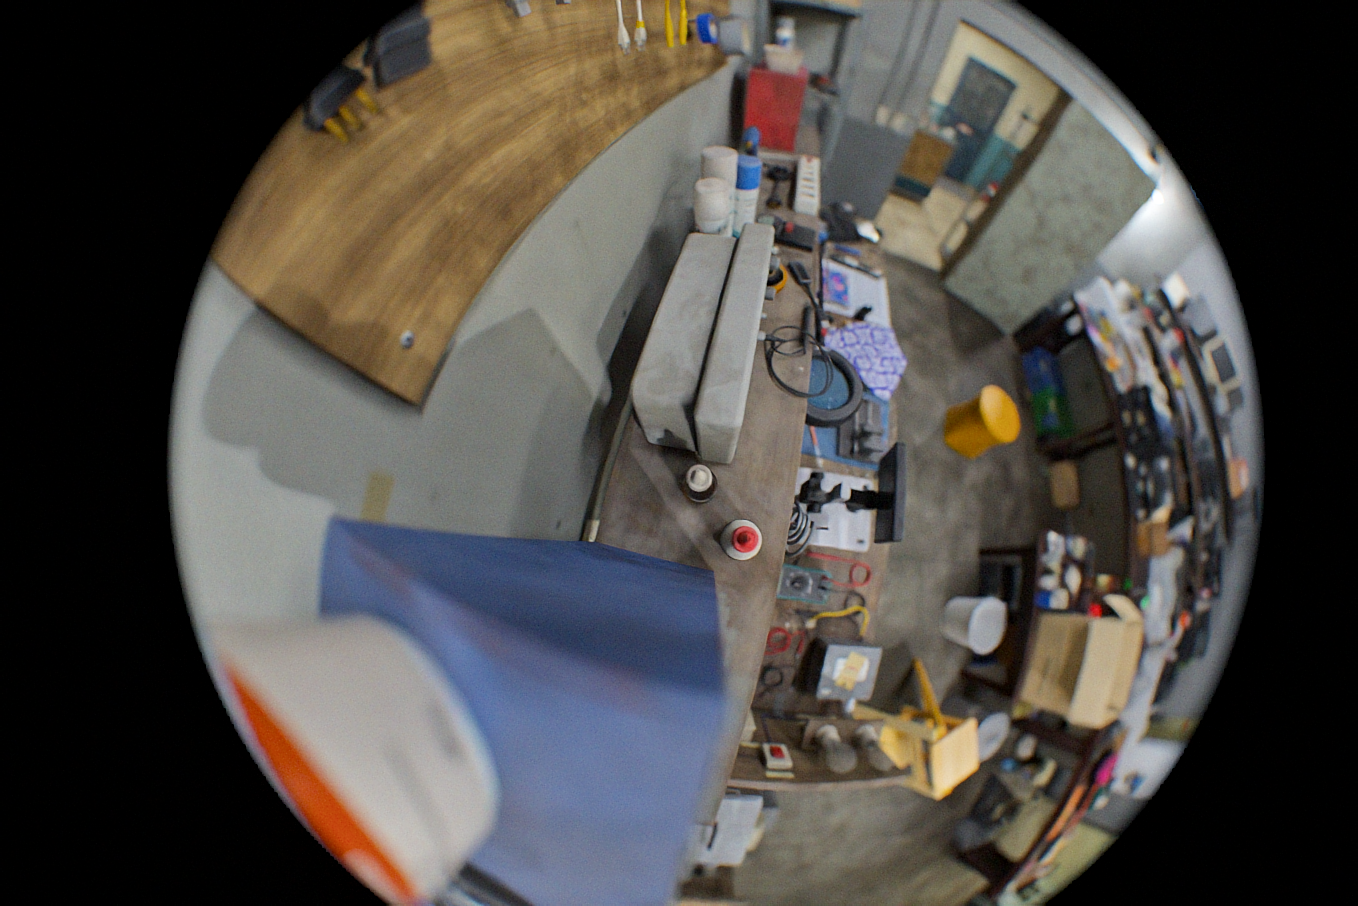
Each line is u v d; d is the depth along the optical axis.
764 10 0.363
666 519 0.393
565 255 0.261
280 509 0.059
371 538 0.070
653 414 0.320
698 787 0.051
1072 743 0.653
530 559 0.151
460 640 0.058
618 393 0.513
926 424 1.798
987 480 1.707
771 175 0.594
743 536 0.280
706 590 0.212
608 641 0.077
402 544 0.082
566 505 0.405
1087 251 0.967
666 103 0.298
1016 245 1.398
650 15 0.127
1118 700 0.405
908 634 1.461
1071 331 1.625
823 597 0.706
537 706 0.055
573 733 0.054
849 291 1.004
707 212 0.352
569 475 0.399
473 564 0.101
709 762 0.053
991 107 1.523
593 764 0.051
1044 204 0.983
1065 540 1.058
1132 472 0.864
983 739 0.907
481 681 0.055
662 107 0.295
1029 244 1.310
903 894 0.745
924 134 1.737
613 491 0.401
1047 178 0.816
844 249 1.057
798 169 0.613
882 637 1.461
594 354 0.392
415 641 0.056
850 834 1.070
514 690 0.056
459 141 0.087
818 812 1.147
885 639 1.458
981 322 2.090
